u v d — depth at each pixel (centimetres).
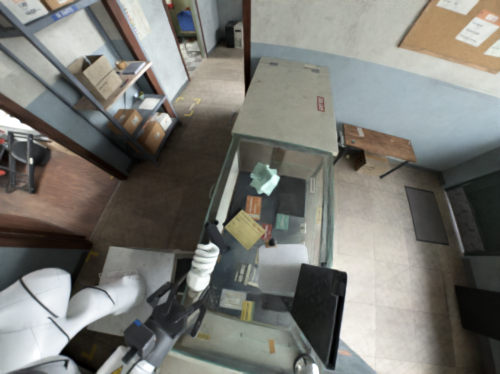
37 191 168.4
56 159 189.0
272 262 54.5
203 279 33.3
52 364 14.7
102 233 148.9
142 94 159.1
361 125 151.2
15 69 70.8
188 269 109.1
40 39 76.8
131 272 60.4
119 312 49.2
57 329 28.0
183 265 110.1
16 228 91.7
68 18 85.9
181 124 209.1
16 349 22.1
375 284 131.1
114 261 62.6
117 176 164.1
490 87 85.9
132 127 136.8
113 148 149.8
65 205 161.0
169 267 62.5
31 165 156.2
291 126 81.0
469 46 72.3
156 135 170.0
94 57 96.3
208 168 180.3
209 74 263.5
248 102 88.9
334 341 25.4
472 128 115.3
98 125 128.5
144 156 172.5
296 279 52.2
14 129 157.9
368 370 48.5
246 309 61.8
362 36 86.3
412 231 150.6
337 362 51.7
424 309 120.5
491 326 94.8
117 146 151.0
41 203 161.7
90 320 36.3
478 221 132.7
